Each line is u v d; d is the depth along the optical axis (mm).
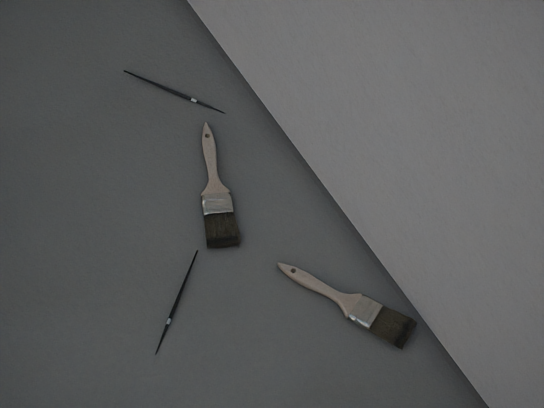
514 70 1900
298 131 2655
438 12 2005
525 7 1810
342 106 2432
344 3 2248
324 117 2520
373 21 2189
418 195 2331
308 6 2369
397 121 2274
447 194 2238
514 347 2280
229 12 2685
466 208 2203
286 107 2653
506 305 2236
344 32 2295
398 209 2424
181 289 2551
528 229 2064
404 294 2570
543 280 2095
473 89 2017
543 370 2228
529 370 2271
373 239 2579
